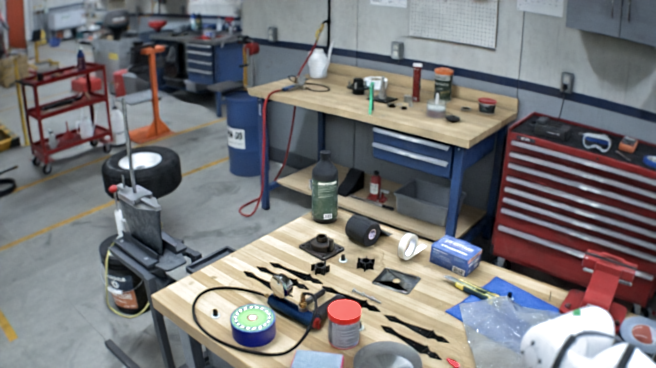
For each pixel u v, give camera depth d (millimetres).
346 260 1509
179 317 1246
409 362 1097
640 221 2264
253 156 4258
